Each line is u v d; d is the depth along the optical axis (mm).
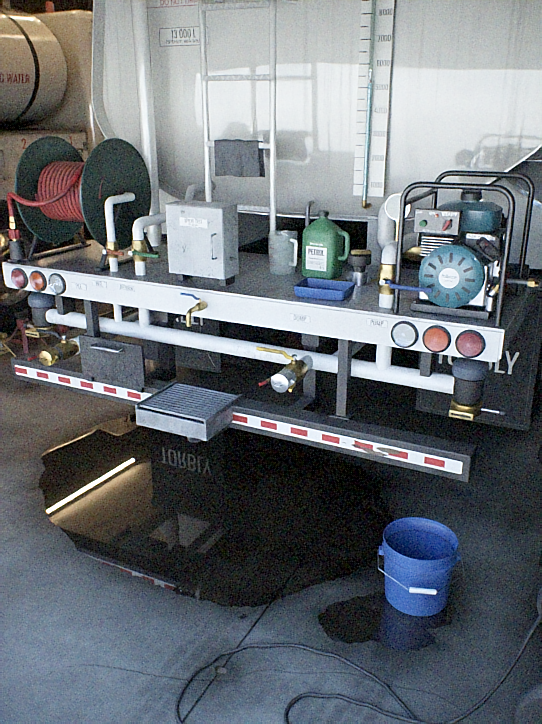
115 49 3747
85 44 8165
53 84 7818
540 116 2925
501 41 2894
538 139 2959
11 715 2167
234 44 3393
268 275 3167
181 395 3021
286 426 2861
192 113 3629
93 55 3730
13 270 3391
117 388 3231
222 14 3375
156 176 3704
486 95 2978
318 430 2796
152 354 4607
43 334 3525
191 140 3689
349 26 3121
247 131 3514
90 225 3193
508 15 2856
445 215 2425
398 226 2651
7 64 7302
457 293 2482
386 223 3101
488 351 2458
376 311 2620
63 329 5704
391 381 2756
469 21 2917
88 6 14420
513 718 2020
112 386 3242
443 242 2589
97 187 3196
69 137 8010
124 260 3407
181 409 2893
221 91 3505
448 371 3699
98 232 3248
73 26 8115
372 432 2712
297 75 3296
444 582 2530
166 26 3545
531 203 2680
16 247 3398
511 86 2930
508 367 3545
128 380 3152
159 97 3694
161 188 3808
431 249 2581
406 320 2560
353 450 2750
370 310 2633
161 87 3668
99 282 3179
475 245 2509
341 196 3423
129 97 3793
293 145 3430
